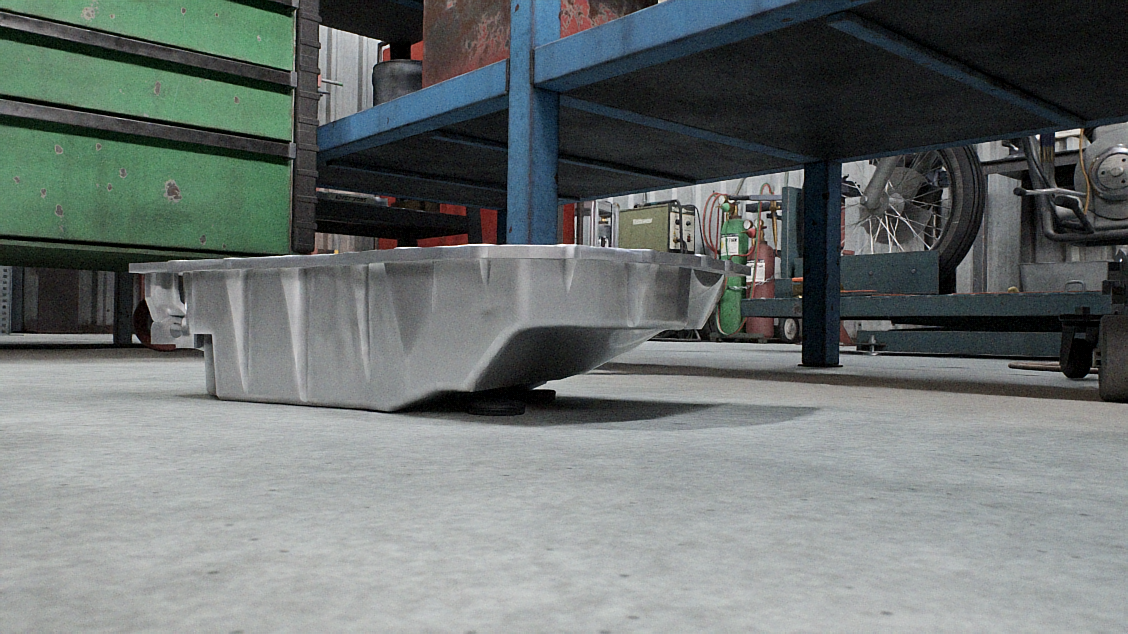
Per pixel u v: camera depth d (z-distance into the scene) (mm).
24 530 240
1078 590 199
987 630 171
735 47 974
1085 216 2395
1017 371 1540
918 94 1151
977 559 225
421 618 172
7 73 1245
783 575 207
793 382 1058
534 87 1142
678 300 589
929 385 1042
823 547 235
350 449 410
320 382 616
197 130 1389
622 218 6439
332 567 208
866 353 2703
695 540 241
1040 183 2630
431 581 198
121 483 313
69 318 4538
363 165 1710
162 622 167
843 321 5204
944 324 2633
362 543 231
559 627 168
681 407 673
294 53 1526
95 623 166
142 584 192
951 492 323
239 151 1461
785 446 448
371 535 241
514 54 1168
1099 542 247
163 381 879
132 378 919
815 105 1214
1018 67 1029
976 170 2769
